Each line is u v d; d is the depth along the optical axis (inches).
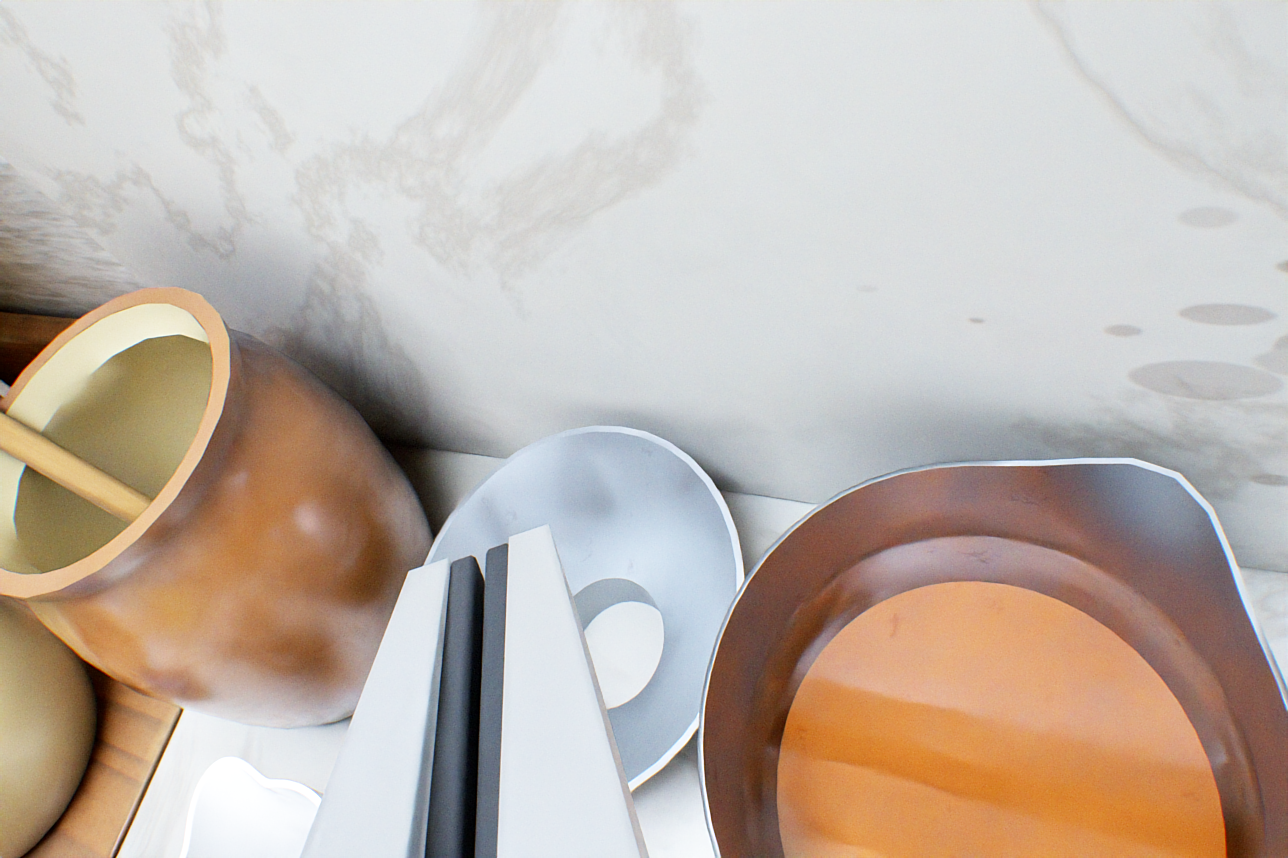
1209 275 9.34
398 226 13.11
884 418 13.25
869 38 8.30
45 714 17.67
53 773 17.89
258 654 14.21
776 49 8.69
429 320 15.08
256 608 13.78
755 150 9.79
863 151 9.37
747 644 12.88
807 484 15.67
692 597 14.49
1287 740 9.91
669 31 8.90
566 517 15.87
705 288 12.03
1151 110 8.05
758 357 12.96
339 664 15.49
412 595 2.73
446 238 12.97
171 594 13.10
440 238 13.02
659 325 13.07
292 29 10.53
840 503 12.61
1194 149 8.24
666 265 11.88
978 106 8.54
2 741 16.84
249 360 14.26
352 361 17.33
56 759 17.92
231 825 13.90
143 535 12.39
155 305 14.61
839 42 8.43
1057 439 12.39
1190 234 9.00
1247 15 7.17
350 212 13.20
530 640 2.38
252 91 11.67
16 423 14.48
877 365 12.26
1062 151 8.67
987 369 11.63
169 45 11.45
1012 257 9.94
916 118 8.85
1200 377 10.58
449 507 18.99
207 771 13.75
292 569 13.96
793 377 13.11
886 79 8.60
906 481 12.51
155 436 16.95
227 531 13.23
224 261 15.64
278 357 14.94
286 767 17.52
